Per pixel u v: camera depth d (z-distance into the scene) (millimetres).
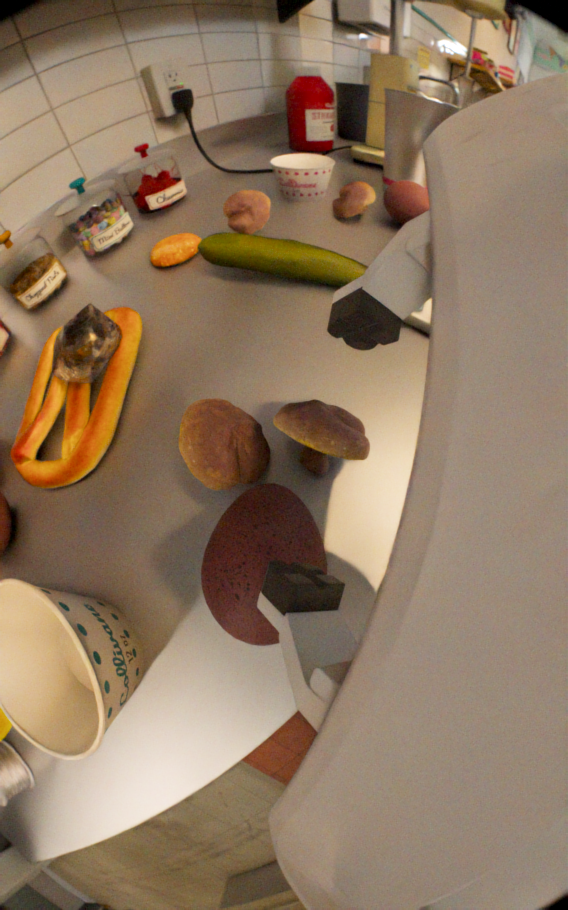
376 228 253
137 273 257
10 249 185
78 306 253
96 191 201
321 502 170
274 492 131
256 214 238
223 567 109
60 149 177
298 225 261
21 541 177
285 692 137
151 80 148
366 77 311
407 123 162
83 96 119
